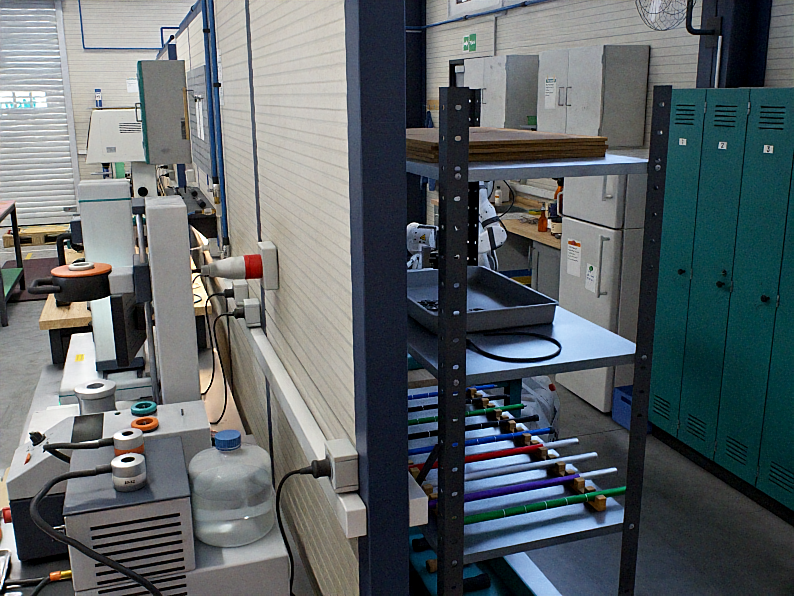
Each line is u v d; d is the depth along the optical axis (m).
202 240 4.141
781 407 3.262
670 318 3.907
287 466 2.319
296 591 1.621
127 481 1.399
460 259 1.408
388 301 1.362
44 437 1.773
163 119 4.798
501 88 5.990
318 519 1.925
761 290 3.311
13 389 4.986
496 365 1.521
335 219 1.490
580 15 5.468
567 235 4.622
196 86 3.913
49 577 1.544
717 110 3.551
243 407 3.324
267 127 2.127
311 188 1.667
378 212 1.318
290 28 1.723
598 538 3.257
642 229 4.214
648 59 4.783
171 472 1.478
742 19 3.938
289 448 2.258
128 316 2.353
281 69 1.867
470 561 1.576
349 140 1.342
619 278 4.256
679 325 3.845
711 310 3.617
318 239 1.646
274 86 1.974
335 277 1.532
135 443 1.516
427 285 2.118
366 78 1.259
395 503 1.462
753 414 3.419
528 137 1.630
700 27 4.001
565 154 1.591
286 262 2.028
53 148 11.167
